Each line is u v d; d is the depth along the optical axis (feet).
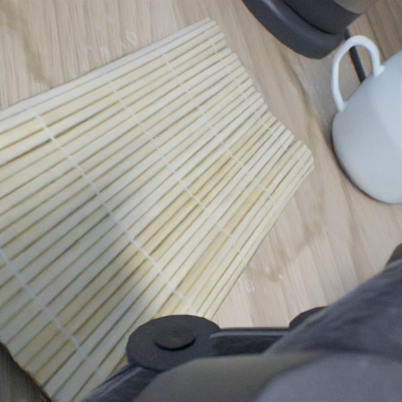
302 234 0.961
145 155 0.723
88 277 0.561
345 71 1.503
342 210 1.110
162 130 0.777
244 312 0.755
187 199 0.750
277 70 1.212
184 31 0.938
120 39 0.857
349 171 1.156
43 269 0.530
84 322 0.531
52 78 0.712
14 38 0.699
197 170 0.794
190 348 0.238
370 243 1.122
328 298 0.918
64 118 0.651
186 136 0.816
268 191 0.875
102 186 0.636
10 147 0.571
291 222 0.955
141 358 0.235
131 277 0.602
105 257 0.590
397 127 1.035
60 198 0.581
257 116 0.994
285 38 1.284
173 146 0.781
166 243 0.668
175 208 0.721
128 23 0.893
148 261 0.631
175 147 0.786
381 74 1.090
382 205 1.253
